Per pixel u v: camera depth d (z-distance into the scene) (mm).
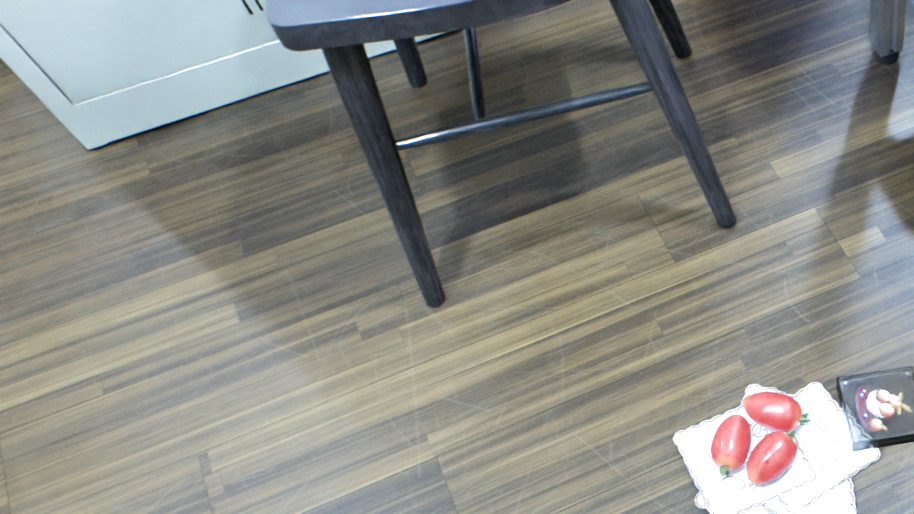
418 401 1299
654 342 1344
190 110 1522
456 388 1309
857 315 1365
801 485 1234
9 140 1514
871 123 1535
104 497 1233
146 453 1262
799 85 1573
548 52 1607
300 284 1388
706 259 1410
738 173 1486
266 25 1474
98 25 1368
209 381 1313
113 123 1483
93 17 1357
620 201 1460
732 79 1579
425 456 1261
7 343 1340
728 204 1406
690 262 1407
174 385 1310
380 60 1597
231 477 1247
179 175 1481
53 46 1362
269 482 1244
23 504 1229
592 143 1514
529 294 1381
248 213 1447
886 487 1243
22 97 1556
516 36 1624
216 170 1486
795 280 1393
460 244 1422
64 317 1360
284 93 1562
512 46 1613
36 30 1337
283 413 1290
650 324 1357
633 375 1319
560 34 1626
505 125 1187
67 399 1299
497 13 1019
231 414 1289
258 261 1406
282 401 1299
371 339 1345
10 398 1300
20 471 1250
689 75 1583
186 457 1264
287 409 1293
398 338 1346
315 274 1396
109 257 1409
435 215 1447
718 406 1297
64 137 1517
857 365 1327
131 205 1454
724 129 1528
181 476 1247
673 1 1665
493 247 1424
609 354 1334
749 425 1275
